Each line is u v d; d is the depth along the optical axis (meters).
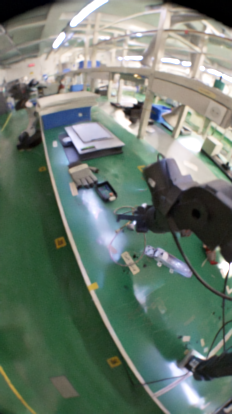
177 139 0.958
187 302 0.379
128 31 0.438
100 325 0.949
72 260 1.207
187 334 0.321
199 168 0.771
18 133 2.461
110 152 0.713
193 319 0.348
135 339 0.318
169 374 0.244
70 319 0.949
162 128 1.045
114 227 0.499
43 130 0.875
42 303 0.983
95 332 0.914
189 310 0.365
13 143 2.204
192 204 0.136
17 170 1.754
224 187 0.122
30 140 1.924
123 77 1.024
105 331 0.925
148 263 0.443
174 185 0.167
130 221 0.510
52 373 0.646
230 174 0.788
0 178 1.661
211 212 0.121
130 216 0.296
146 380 0.237
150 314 0.360
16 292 0.987
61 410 0.365
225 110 0.277
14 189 1.563
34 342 0.785
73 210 0.520
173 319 0.351
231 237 0.106
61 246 1.260
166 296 0.390
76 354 0.791
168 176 0.179
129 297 0.385
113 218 0.517
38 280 1.078
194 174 0.724
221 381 0.166
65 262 1.191
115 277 0.413
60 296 1.037
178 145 0.898
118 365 0.762
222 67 1.716
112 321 0.345
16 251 1.179
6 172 1.730
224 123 0.320
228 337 0.290
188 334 0.321
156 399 0.181
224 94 0.239
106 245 0.463
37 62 3.985
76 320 0.951
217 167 0.835
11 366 0.573
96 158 0.693
